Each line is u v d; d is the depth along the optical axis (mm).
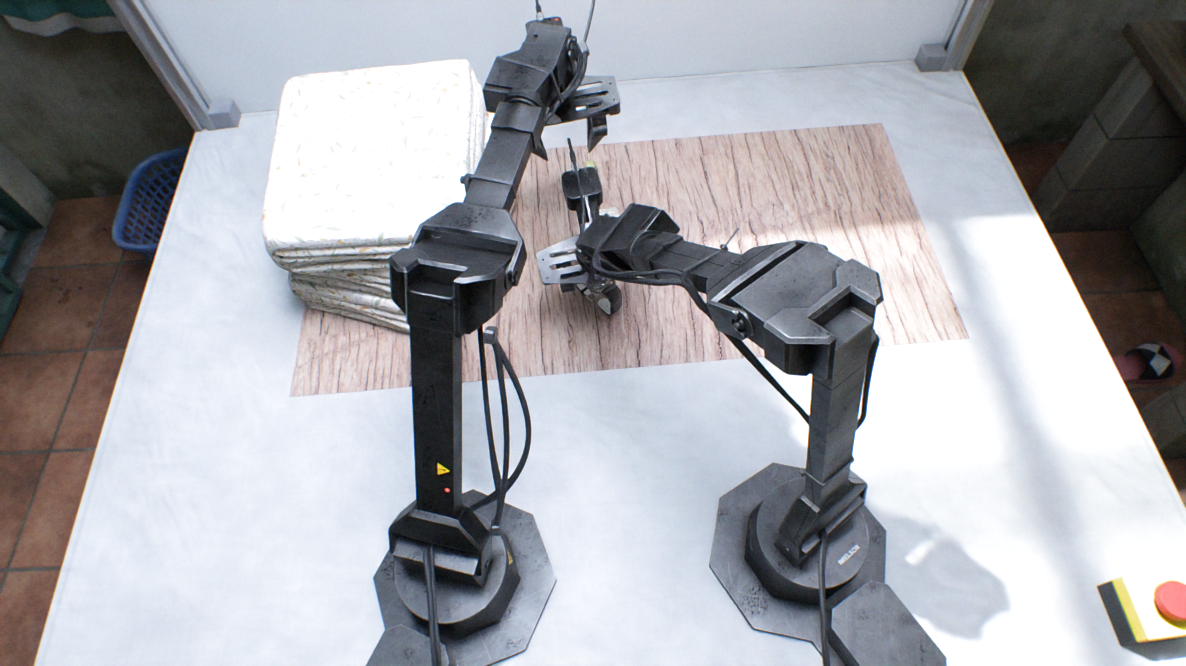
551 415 944
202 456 927
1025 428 914
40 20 1525
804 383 957
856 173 1151
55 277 2039
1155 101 1579
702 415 938
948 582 818
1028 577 817
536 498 886
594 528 864
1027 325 994
